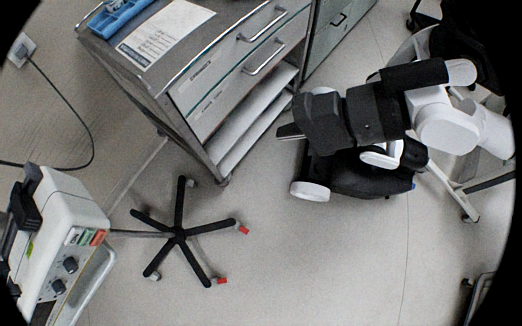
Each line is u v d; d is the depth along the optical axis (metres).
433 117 0.212
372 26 1.562
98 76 0.716
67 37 0.491
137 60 0.438
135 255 1.232
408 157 0.940
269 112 1.223
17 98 0.442
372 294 1.098
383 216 1.205
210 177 1.320
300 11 0.627
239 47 0.527
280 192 1.277
